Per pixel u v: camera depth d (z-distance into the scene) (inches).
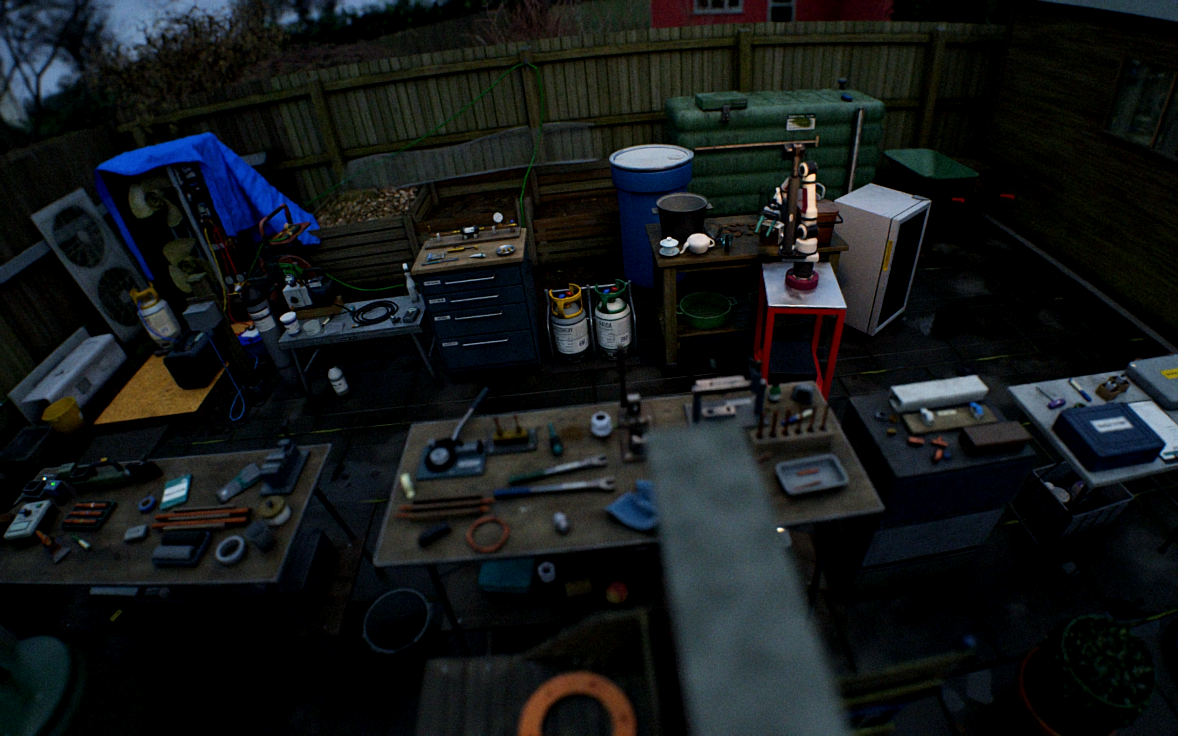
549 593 78.56
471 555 59.31
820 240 116.99
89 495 73.24
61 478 74.21
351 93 187.54
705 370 135.99
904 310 148.86
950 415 71.07
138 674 80.46
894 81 196.61
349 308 137.10
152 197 158.16
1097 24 132.36
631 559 78.45
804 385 73.32
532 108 191.73
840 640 79.60
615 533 60.27
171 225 166.29
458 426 74.06
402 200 188.16
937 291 157.02
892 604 83.11
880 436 70.37
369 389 141.40
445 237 129.82
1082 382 78.36
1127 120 188.59
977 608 80.23
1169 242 123.48
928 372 128.08
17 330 139.36
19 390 135.20
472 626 75.05
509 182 206.61
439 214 195.17
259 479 74.10
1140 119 180.61
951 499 68.74
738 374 133.64
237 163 162.69
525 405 130.97
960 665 73.56
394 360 151.19
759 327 127.16
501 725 44.62
